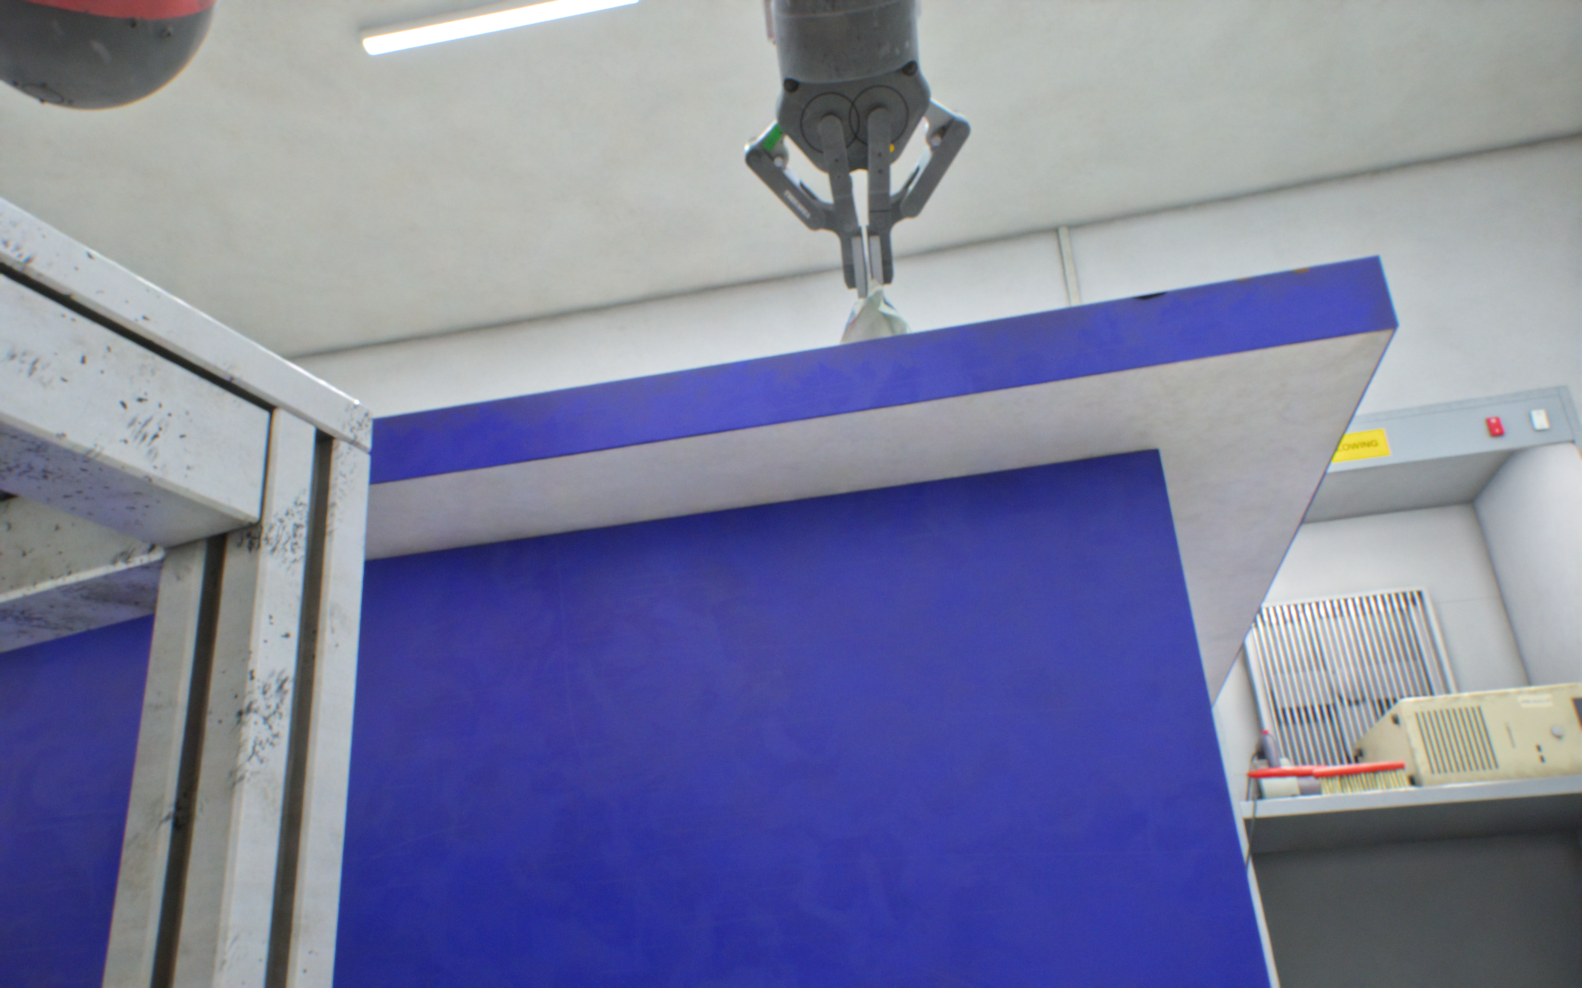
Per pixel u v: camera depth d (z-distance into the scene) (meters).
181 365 0.356
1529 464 2.834
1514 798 2.416
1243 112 3.308
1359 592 3.154
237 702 0.346
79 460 0.322
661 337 3.853
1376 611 3.145
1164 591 0.613
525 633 0.672
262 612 0.355
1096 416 0.603
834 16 0.640
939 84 3.125
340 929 0.634
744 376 0.599
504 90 3.047
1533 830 2.853
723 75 3.045
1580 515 2.634
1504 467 2.966
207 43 2.867
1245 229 3.596
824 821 0.606
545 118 3.143
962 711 0.612
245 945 0.327
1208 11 2.975
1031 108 3.229
